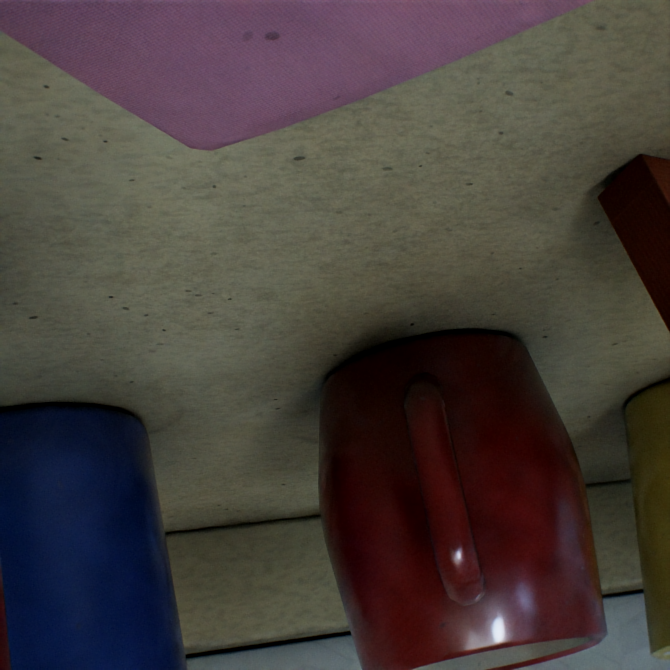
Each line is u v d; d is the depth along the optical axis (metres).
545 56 0.270
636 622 0.642
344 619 0.590
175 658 0.400
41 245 0.307
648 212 0.316
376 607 0.388
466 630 0.374
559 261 0.374
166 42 0.179
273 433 0.477
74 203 0.291
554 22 0.258
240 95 0.194
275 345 0.395
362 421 0.402
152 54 0.181
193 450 0.479
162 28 0.176
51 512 0.389
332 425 0.413
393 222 0.330
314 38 0.184
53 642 0.375
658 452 0.495
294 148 0.286
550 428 0.403
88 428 0.405
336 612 0.590
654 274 0.313
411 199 0.320
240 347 0.391
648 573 0.493
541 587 0.379
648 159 0.319
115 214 0.300
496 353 0.408
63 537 0.387
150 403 0.423
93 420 0.407
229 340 0.384
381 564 0.387
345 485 0.400
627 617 0.641
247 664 0.586
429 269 0.362
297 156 0.290
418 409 0.361
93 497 0.396
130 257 0.322
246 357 0.400
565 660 0.625
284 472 0.529
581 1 0.190
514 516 0.382
